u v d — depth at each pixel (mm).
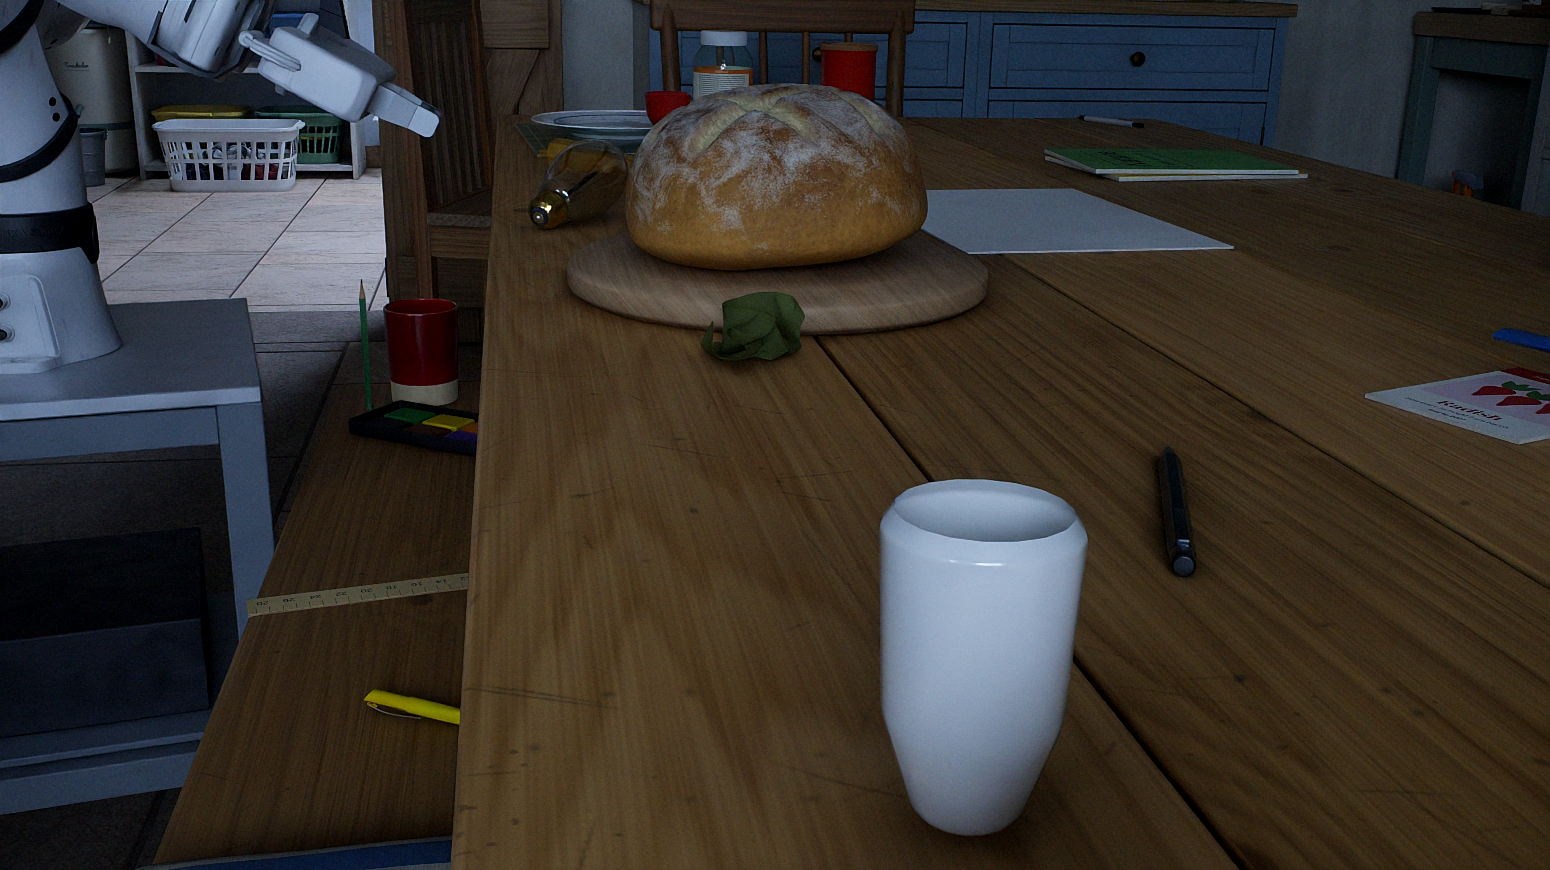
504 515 544
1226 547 531
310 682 1062
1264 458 630
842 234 838
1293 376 758
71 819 1698
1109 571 507
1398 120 4134
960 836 350
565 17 3673
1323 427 674
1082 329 849
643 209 872
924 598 317
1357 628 468
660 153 865
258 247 4996
